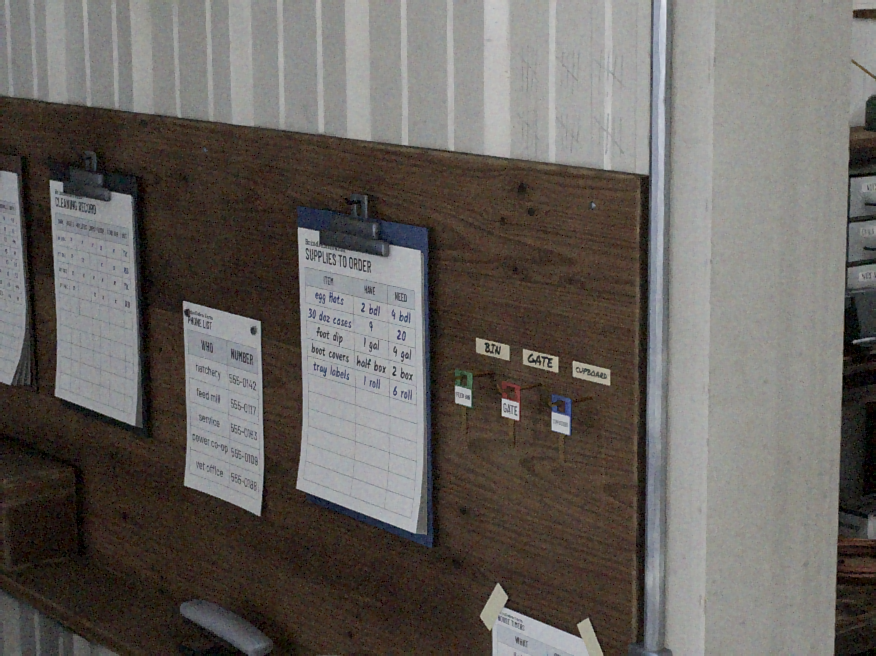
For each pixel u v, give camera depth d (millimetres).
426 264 1933
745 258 1678
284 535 2230
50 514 2599
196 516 2387
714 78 1627
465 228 1897
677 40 1657
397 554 2054
